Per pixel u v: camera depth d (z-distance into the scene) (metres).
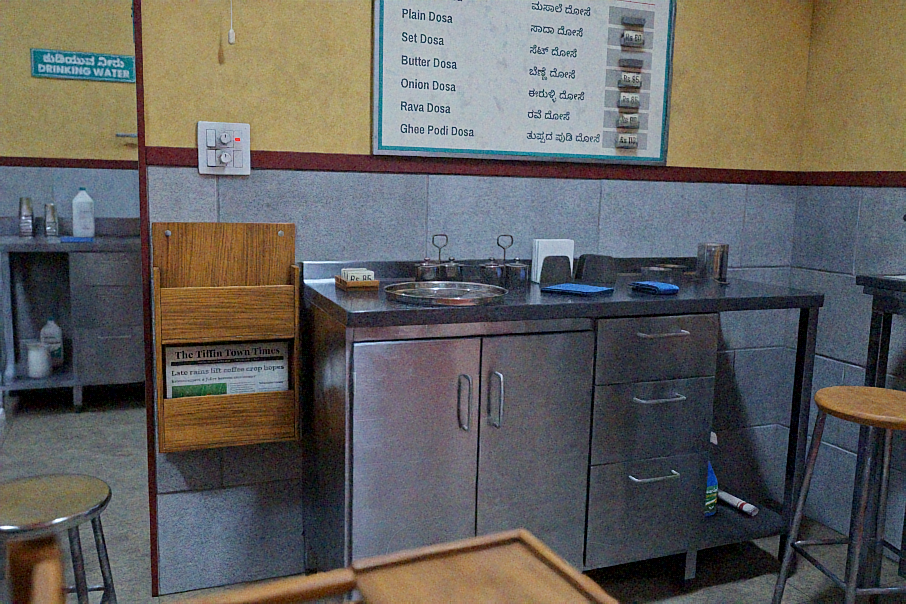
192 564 2.305
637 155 2.654
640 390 2.146
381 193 2.357
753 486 3.078
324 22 2.230
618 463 2.154
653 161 2.674
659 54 2.630
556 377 2.041
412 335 1.896
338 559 1.970
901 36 2.544
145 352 2.171
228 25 2.138
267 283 2.257
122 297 3.944
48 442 3.555
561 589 0.868
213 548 2.321
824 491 2.880
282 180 2.244
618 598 2.339
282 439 2.274
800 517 2.149
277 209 2.251
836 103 2.786
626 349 2.109
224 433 2.210
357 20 2.264
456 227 2.462
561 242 2.423
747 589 2.412
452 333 1.934
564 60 2.504
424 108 2.356
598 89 2.564
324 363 2.052
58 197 4.223
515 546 0.968
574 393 2.068
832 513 2.850
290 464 2.372
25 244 3.751
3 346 4.227
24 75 4.090
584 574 2.478
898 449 2.593
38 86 4.120
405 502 1.931
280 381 2.290
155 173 2.118
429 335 1.913
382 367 1.859
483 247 2.506
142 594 2.291
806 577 2.496
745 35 2.769
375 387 1.860
